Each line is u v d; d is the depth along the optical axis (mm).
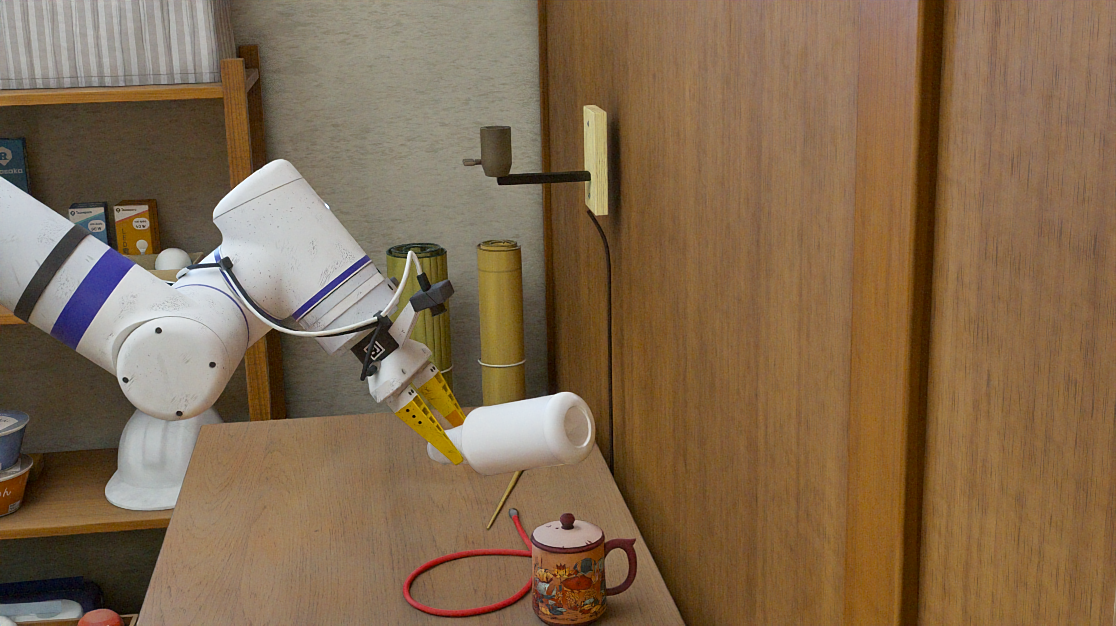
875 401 1020
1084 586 761
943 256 924
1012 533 846
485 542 1862
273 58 2785
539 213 2933
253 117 2751
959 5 877
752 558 1457
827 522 1201
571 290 2687
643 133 1901
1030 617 828
